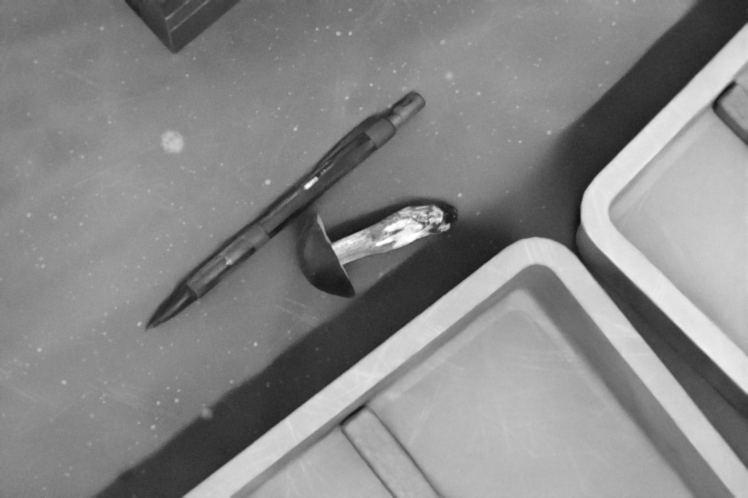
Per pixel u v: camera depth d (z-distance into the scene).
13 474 0.597
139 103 0.629
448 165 0.629
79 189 0.621
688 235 0.623
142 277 0.615
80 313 0.611
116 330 0.610
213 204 0.622
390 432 0.602
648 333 0.619
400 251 0.621
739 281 0.620
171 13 0.591
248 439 0.603
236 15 0.639
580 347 0.606
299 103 0.632
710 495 0.580
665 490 0.602
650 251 0.621
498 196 0.627
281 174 0.626
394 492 0.586
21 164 0.622
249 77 0.633
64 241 0.616
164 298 0.613
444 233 0.623
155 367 0.608
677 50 0.644
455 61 0.638
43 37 0.633
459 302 0.562
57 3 0.637
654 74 0.641
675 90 0.640
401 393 0.605
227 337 0.611
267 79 0.634
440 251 0.622
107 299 0.612
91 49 0.633
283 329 0.613
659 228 0.623
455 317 0.561
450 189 0.627
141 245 0.617
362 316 0.615
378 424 0.591
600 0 0.647
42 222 0.618
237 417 0.605
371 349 0.613
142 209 0.620
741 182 0.629
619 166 0.575
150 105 0.629
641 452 0.604
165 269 0.616
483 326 0.612
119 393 0.605
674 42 0.644
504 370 0.609
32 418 0.601
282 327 0.613
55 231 0.617
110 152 0.625
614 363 0.577
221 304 0.614
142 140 0.626
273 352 0.611
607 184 0.573
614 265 0.570
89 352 0.608
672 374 0.616
